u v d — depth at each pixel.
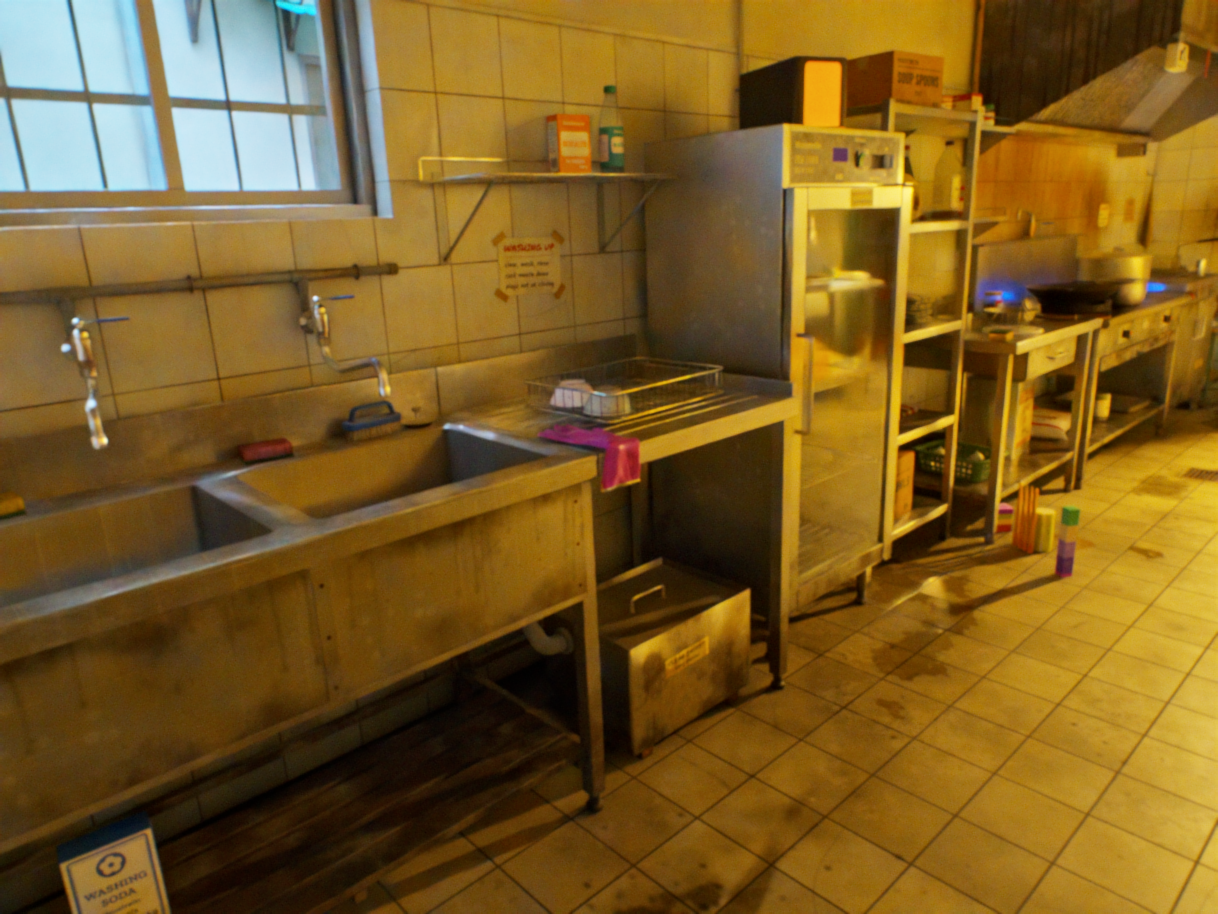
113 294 1.565
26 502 1.499
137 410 1.656
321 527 1.305
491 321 2.197
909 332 2.831
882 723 2.153
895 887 1.629
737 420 1.945
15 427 1.523
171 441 1.653
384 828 1.607
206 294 1.706
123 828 1.358
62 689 1.074
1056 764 1.967
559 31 2.183
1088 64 3.409
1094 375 3.682
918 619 2.691
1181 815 1.787
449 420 2.000
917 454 3.541
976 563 3.095
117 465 1.594
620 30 2.314
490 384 2.156
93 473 1.569
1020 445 3.714
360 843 1.570
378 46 1.860
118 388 1.626
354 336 1.942
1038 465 3.567
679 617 2.114
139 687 1.139
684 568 2.388
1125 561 3.057
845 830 1.786
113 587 1.111
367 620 1.365
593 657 1.771
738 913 1.585
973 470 3.349
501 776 1.744
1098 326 3.572
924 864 1.684
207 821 1.898
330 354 1.803
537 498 1.570
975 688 2.291
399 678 1.426
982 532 3.387
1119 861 1.670
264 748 1.969
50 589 1.438
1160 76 4.530
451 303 2.104
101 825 1.671
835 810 1.847
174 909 1.434
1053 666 2.384
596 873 1.697
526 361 2.223
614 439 1.721
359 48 1.901
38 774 1.072
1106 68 3.367
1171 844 1.708
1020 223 4.366
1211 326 5.042
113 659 1.110
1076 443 3.737
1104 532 3.333
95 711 1.106
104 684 1.107
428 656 1.461
